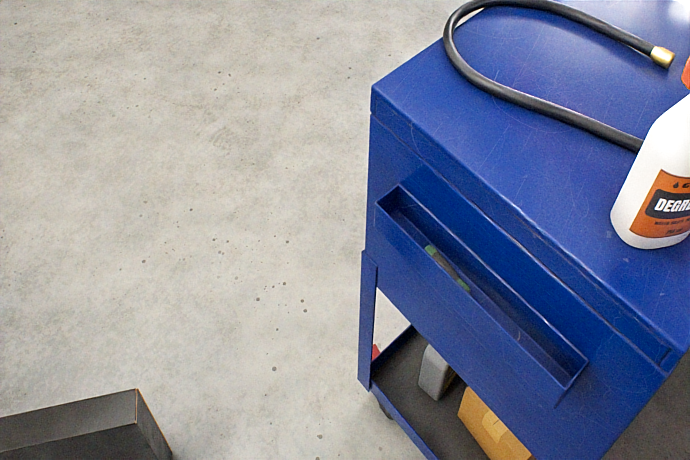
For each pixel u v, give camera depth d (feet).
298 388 5.179
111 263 5.896
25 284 5.755
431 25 8.081
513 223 2.306
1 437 3.847
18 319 5.542
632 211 2.073
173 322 5.533
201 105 7.176
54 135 6.881
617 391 2.278
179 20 8.116
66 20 8.104
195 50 7.758
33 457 3.932
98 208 6.283
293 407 5.083
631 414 2.275
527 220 2.235
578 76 2.682
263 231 6.125
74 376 5.230
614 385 2.276
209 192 6.414
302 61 7.645
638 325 2.033
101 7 8.274
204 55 7.702
